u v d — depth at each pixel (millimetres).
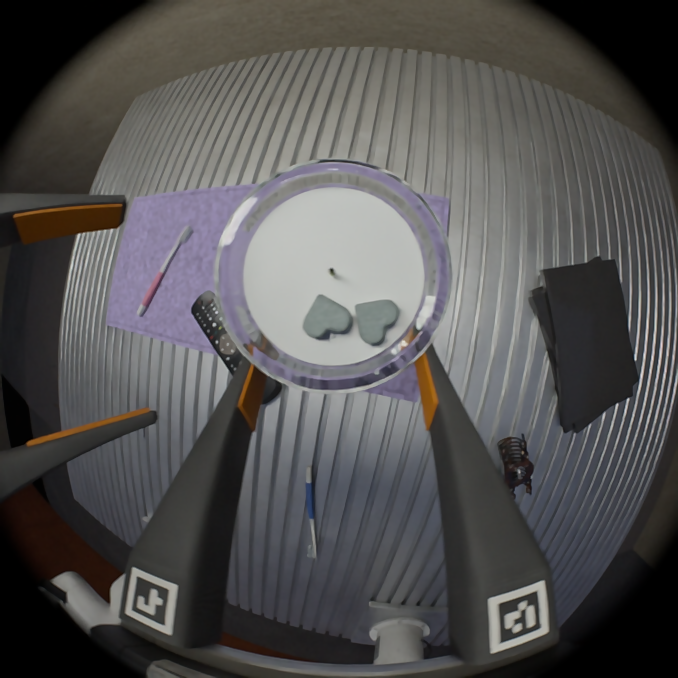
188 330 431
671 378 289
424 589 374
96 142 727
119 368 469
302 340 114
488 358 364
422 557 376
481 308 365
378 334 105
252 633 1318
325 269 111
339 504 397
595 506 321
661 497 799
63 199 51
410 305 112
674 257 281
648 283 303
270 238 110
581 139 317
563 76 320
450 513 68
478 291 376
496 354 361
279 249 110
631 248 309
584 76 279
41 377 1623
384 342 114
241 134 424
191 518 61
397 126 389
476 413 367
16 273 1840
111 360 472
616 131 292
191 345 430
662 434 290
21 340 1765
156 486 458
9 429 1991
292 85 419
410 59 368
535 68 343
